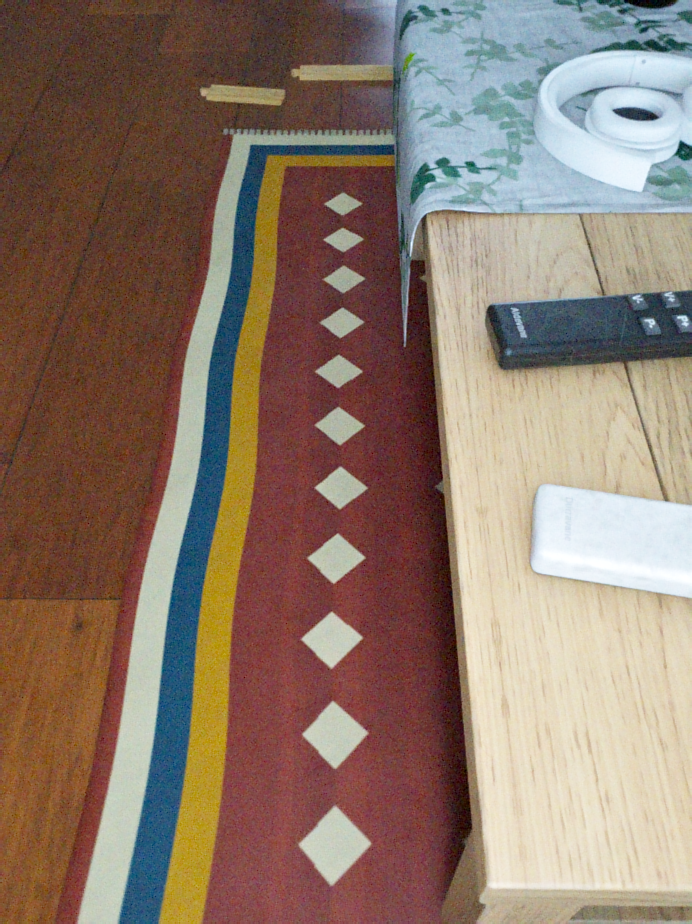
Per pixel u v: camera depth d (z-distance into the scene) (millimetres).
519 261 541
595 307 480
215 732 752
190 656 800
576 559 369
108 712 764
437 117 653
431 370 1060
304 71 1588
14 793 727
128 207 1314
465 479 423
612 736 336
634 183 583
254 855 686
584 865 305
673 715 342
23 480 956
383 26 1740
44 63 1644
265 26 1746
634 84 685
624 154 573
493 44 744
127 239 1258
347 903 664
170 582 854
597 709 344
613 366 476
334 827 702
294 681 787
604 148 579
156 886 669
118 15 1790
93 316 1143
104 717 761
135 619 826
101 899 663
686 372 472
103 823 701
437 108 663
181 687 779
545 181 599
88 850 687
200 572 861
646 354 470
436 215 575
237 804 712
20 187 1354
